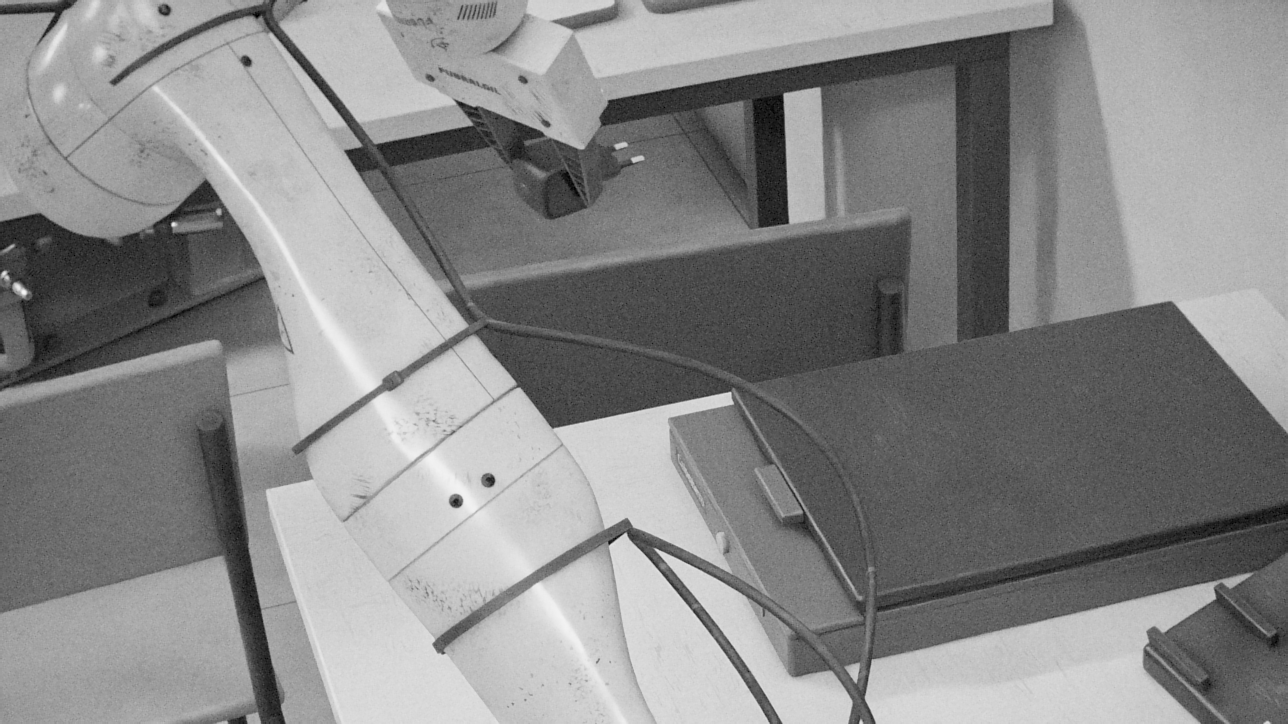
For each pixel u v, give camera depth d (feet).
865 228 6.934
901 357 6.451
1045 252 9.156
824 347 7.174
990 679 5.766
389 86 8.095
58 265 11.767
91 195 3.778
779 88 8.368
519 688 3.778
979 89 8.565
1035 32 8.785
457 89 5.363
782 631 5.777
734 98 8.344
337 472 3.761
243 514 6.992
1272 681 5.550
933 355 6.452
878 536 5.899
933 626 5.826
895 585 5.760
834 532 5.918
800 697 5.753
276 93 3.758
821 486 6.055
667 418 6.601
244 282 12.100
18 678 7.524
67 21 3.730
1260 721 5.488
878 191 10.749
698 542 6.200
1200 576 5.964
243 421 11.251
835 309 7.094
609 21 8.363
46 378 11.613
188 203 8.018
